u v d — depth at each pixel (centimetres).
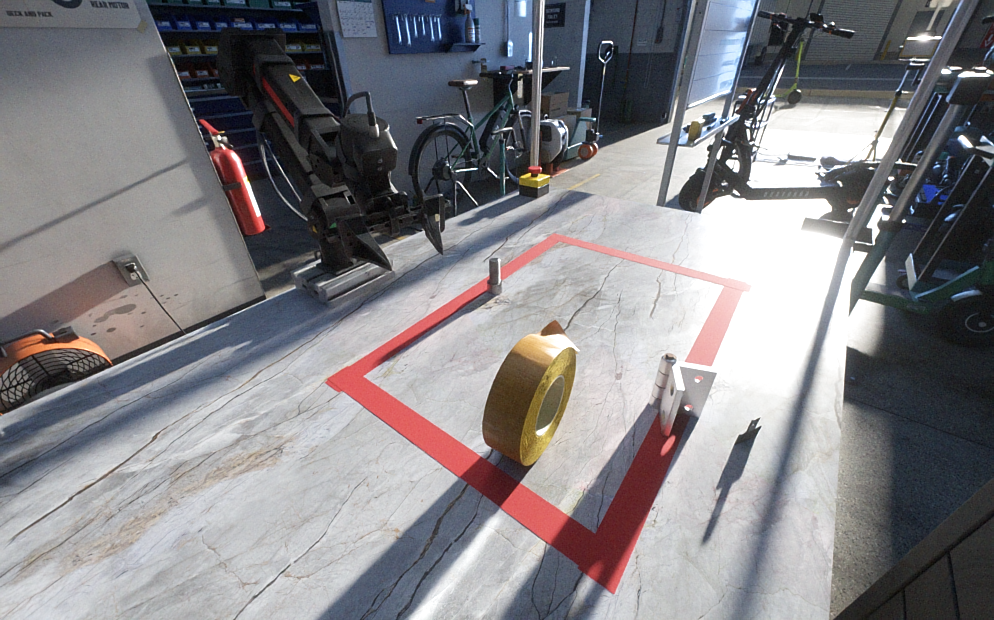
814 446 44.7
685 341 60.9
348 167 54.0
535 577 34.4
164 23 360.3
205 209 180.8
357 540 37.3
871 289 190.8
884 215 303.5
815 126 642.0
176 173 168.4
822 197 303.9
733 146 292.1
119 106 148.6
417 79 322.6
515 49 401.5
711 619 31.6
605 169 451.5
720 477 41.8
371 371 56.9
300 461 44.6
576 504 39.7
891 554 109.3
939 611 48.4
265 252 284.5
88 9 135.0
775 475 41.9
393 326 66.0
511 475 42.6
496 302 71.5
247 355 60.5
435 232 50.7
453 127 311.6
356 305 71.7
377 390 53.6
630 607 32.4
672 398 43.7
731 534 37.0
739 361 56.9
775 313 66.6
